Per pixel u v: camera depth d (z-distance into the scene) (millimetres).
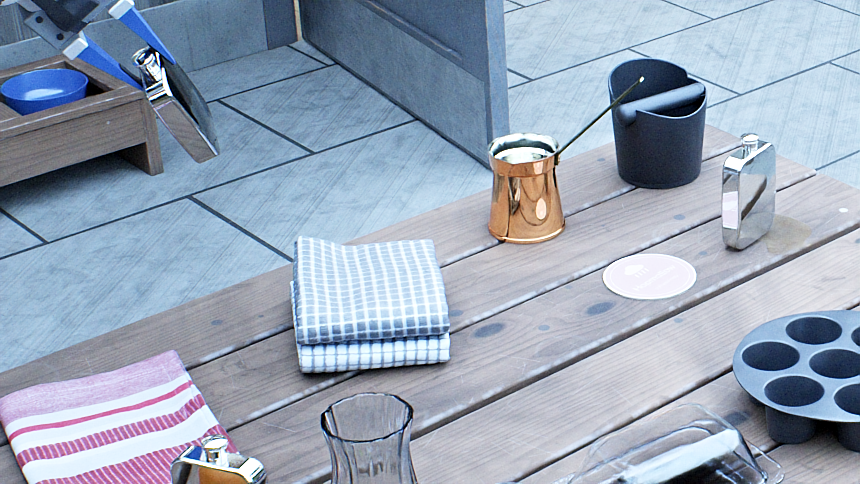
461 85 3915
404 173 3901
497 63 3803
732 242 2007
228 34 4422
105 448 1629
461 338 1834
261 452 1646
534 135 2050
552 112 4211
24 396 1682
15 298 3381
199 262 3524
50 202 3737
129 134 3789
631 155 2138
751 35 4683
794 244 2034
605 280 1945
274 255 3557
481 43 3792
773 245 2031
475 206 2100
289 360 1789
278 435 1671
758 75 4442
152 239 3604
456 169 3925
